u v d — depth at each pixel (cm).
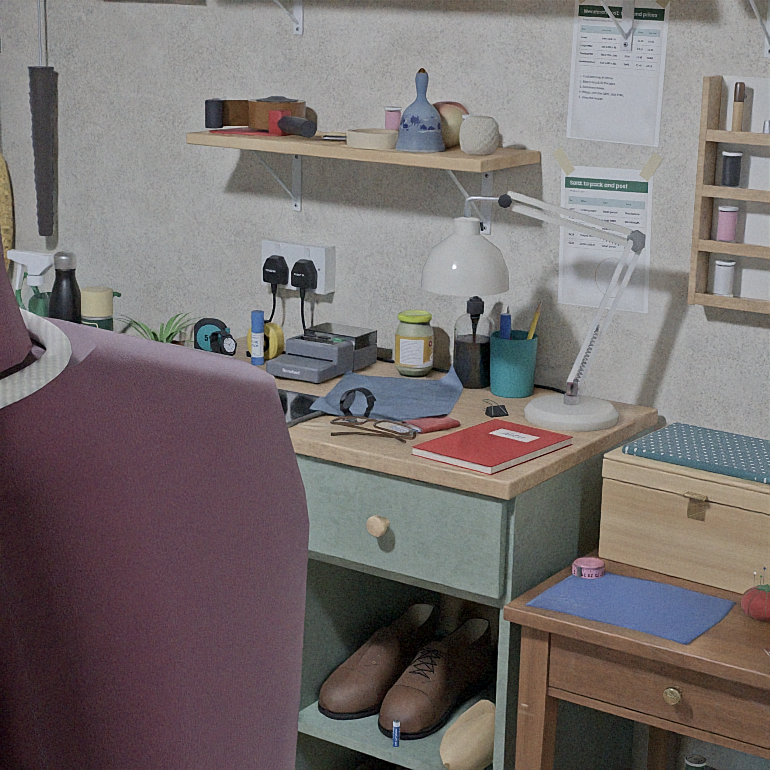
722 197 246.4
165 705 40.0
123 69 315.7
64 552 38.0
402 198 285.4
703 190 247.9
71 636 37.8
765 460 230.8
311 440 241.0
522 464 231.2
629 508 235.6
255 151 285.1
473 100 273.5
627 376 267.5
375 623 276.7
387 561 238.8
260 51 296.4
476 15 270.0
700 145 246.7
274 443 46.6
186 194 313.0
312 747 266.0
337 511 242.2
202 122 307.3
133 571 39.6
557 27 262.2
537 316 263.9
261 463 45.4
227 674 42.3
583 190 265.2
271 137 279.3
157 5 307.8
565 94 263.8
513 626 232.1
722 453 233.7
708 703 209.2
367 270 292.6
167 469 41.2
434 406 260.9
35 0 325.1
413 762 246.1
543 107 266.5
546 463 232.0
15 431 37.4
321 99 290.9
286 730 46.0
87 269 331.7
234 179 305.6
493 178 274.3
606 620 216.7
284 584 45.7
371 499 238.2
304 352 279.2
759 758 267.7
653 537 234.1
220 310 313.9
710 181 250.3
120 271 326.7
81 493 38.7
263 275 298.9
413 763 246.2
